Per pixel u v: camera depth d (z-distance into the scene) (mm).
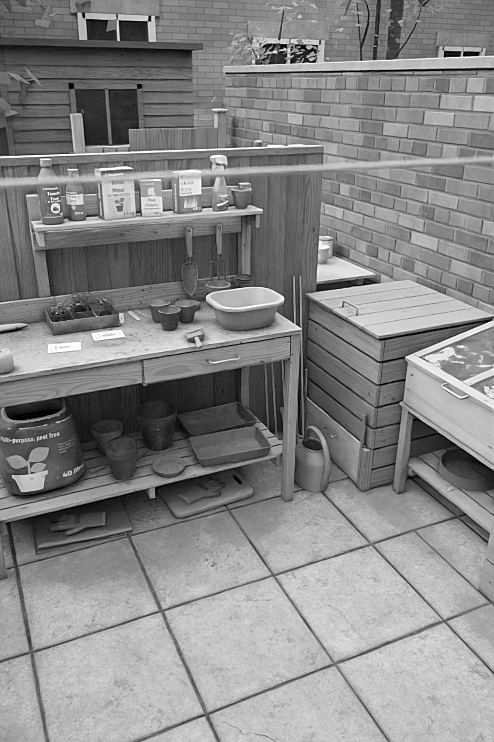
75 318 2626
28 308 2630
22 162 2476
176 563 2580
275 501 2962
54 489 2626
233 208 2783
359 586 2467
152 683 2066
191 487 2976
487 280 2989
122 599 2399
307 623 2305
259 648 2194
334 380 3139
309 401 3388
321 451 2992
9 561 2584
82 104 6362
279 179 2951
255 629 2271
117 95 6464
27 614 2330
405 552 2647
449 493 2754
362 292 3249
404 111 3328
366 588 2457
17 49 5977
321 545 2684
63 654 2169
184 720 1948
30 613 2333
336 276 3685
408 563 2587
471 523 2827
